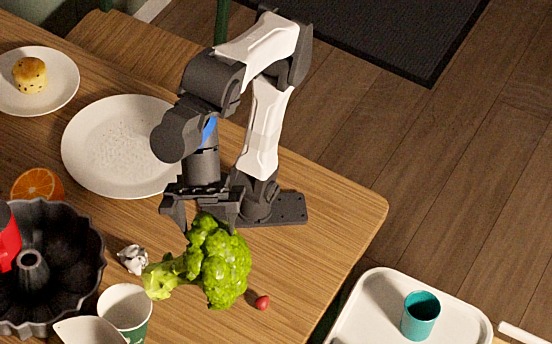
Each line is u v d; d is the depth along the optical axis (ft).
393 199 9.653
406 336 5.843
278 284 6.029
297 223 6.302
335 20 11.184
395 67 10.781
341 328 5.879
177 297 5.925
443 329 5.920
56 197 6.040
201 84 4.676
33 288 5.703
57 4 9.189
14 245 5.605
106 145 6.594
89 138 6.622
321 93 10.479
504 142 10.213
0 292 5.837
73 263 6.007
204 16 11.105
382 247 9.288
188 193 4.803
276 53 5.164
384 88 10.585
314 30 11.064
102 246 5.741
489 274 9.176
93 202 6.324
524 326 8.850
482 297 9.013
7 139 6.602
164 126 4.571
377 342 5.835
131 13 10.535
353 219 6.373
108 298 5.552
